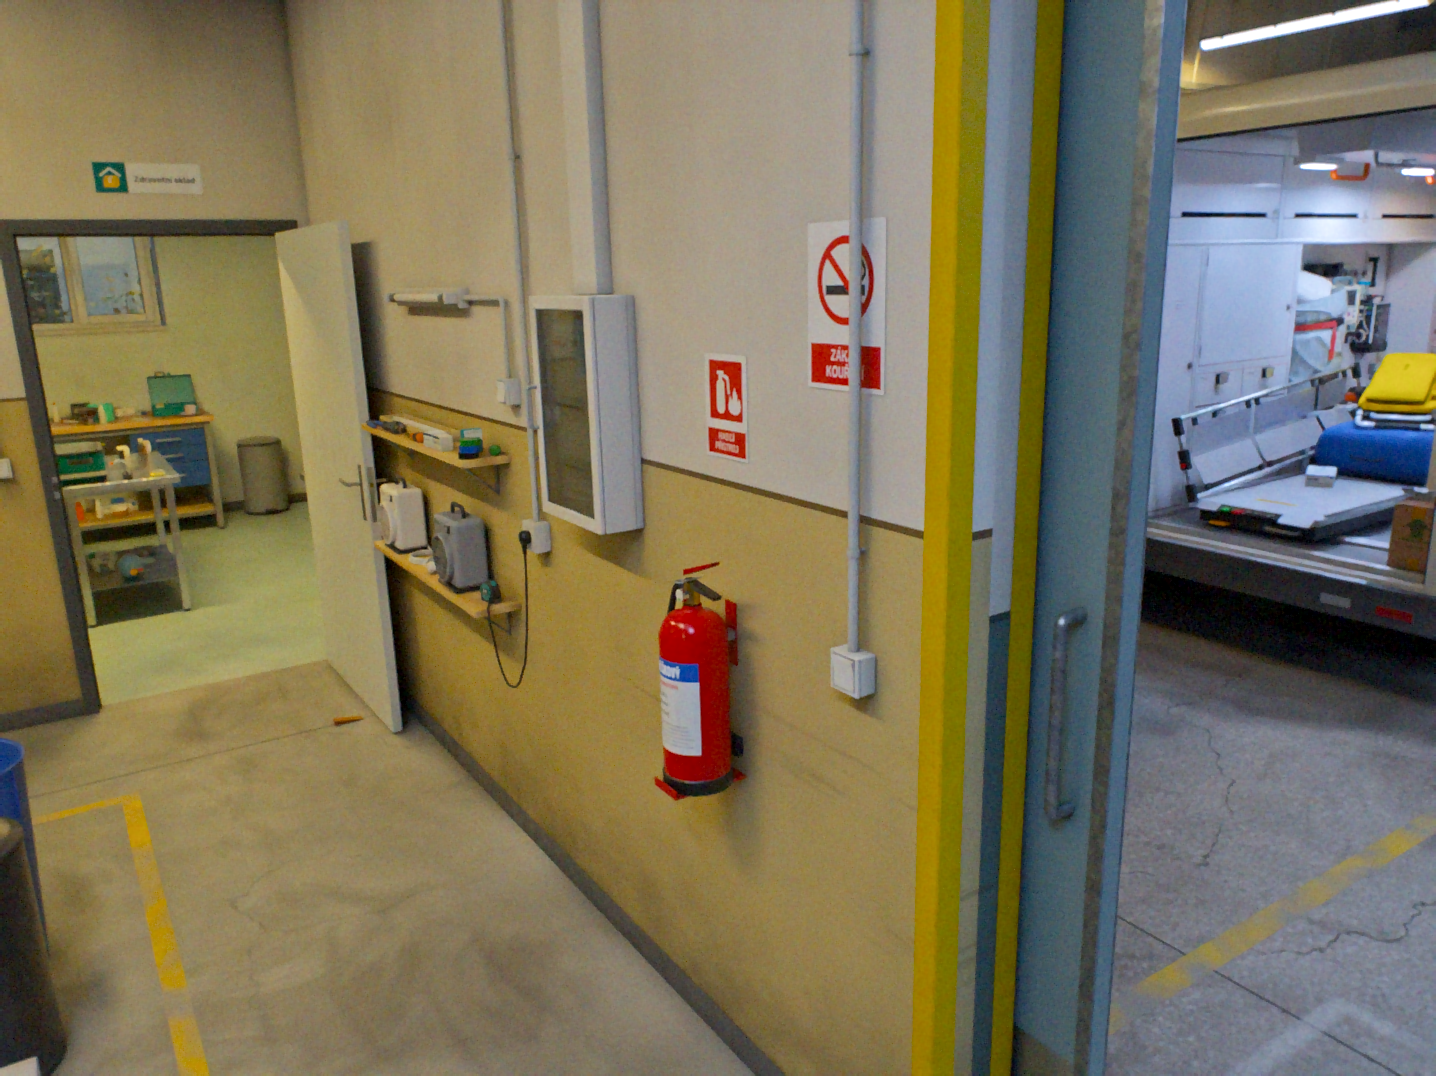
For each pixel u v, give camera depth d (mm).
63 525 4454
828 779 2028
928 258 1595
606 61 2311
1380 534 4895
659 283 2269
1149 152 1503
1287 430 5602
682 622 2130
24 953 2435
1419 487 5250
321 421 4519
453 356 3432
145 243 8146
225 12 4425
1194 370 5299
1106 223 1584
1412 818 3485
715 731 2175
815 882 2122
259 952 2956
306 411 4718
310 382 4571
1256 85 4445
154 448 7786
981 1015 1944
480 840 3514
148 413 8161
